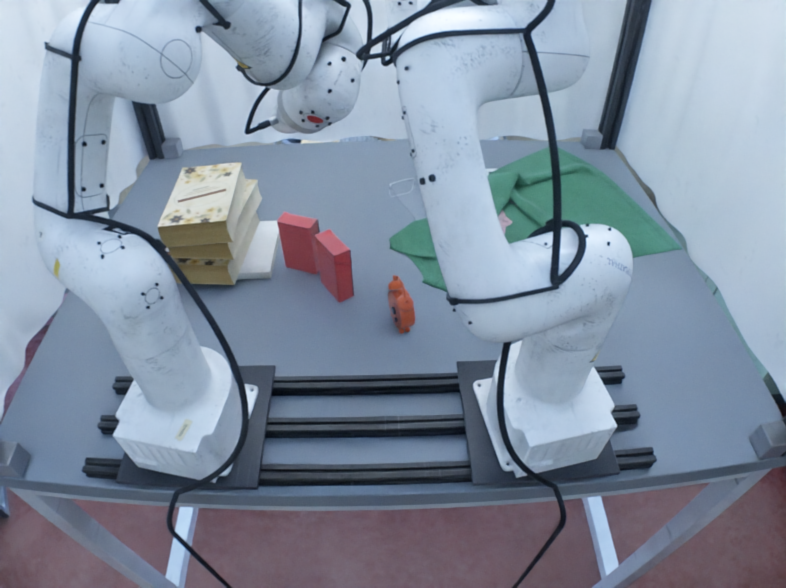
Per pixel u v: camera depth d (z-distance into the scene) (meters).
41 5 0.700
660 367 0.692
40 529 1.362
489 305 0.379
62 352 0.721
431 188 0.382
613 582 1.055
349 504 0.586
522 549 1.359
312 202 0.997
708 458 0.583
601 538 1.165
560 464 0.552
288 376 0.667
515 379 0.553
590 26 1.002
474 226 0.365
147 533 1.384
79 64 0.359
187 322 0.492
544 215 0.935
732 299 0.762
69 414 0.640
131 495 0.577
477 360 0.677
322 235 0.761
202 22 0.368
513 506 1.456
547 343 0.474
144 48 0.328
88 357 0.714
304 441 0.619
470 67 0.352
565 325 0.456
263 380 0.655
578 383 0.507
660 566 1.290
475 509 1.453
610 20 0.994
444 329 0.752
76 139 0.427
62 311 0.785
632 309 0.776
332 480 0.565
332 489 0.573
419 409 0.652
